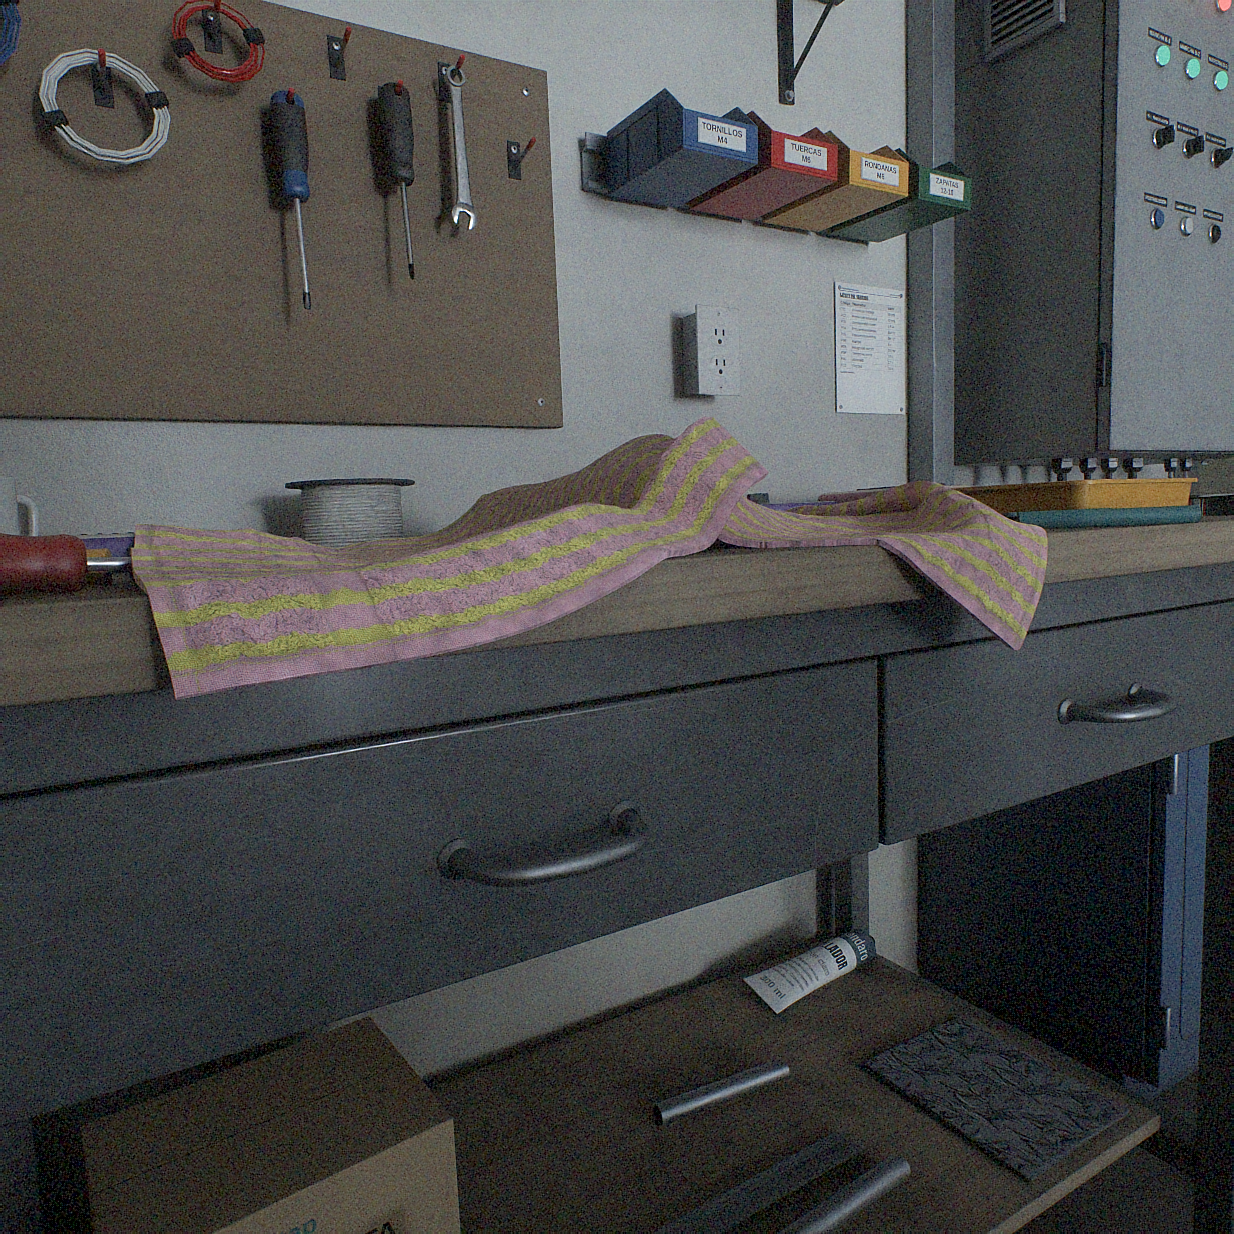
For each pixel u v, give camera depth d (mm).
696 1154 897
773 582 471
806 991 1172
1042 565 569
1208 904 869
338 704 386
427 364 975
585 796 457
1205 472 1751
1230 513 1833
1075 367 1249
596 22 1069
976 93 1346
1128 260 1205
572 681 445
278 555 406
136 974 355
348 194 919
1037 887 1288
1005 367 1345
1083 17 1195
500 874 395
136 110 817
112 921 349
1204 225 1296
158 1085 905
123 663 317
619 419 1126
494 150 996
